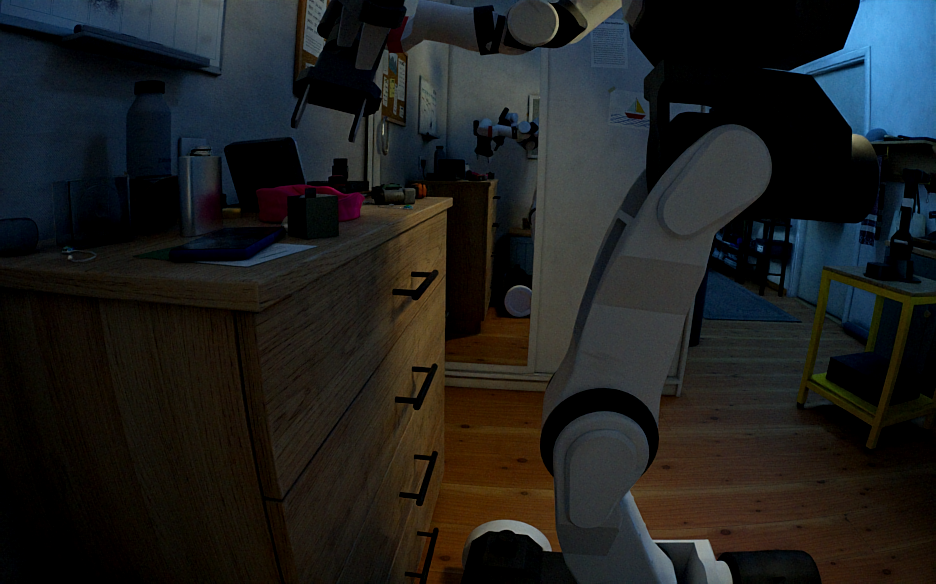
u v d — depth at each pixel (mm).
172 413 364
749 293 3990
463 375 2126
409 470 900
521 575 848
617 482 532
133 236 527
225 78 946
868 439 1475
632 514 623
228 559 398
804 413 1833
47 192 524
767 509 1252
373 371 650
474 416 1897
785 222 3843
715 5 411
